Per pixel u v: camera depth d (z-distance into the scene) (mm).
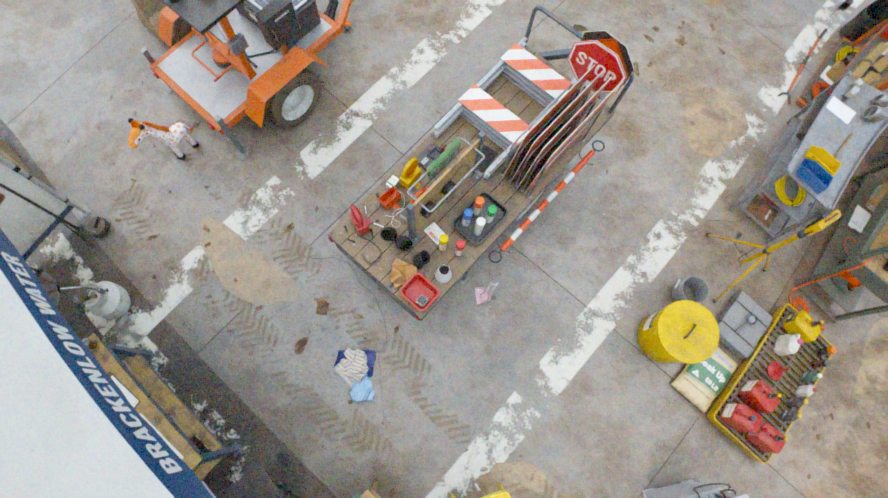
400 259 3790
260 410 4118
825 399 4161
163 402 3878
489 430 4093
